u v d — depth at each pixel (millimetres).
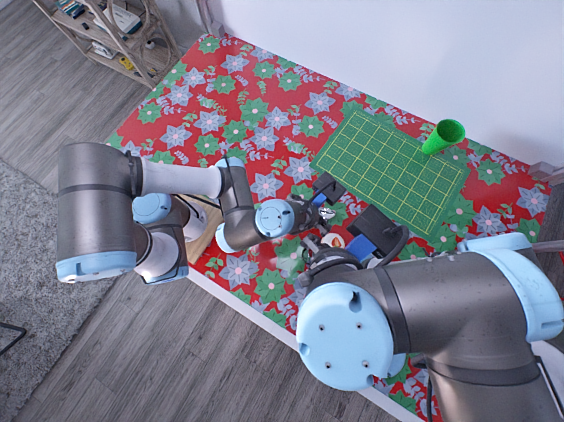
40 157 1735
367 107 799
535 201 690
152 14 1562
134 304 1423
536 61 505
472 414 130
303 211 411
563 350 229
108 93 1891
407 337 143
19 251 1513
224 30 908
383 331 132
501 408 123
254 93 827
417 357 234
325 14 654
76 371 1327
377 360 131
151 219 478
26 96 1902
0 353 1234
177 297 1428
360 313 134
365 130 770
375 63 701
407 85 708
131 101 1863
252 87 835
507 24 479
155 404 1272
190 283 1450
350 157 743
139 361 1334
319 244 392
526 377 125
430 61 616
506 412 122
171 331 1374
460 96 654
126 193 298
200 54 885
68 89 1913
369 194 705
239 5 775
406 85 710
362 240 305
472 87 617
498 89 590
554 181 686
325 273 197
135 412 1264
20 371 1321
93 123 1811
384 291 153
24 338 1370
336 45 717
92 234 248
